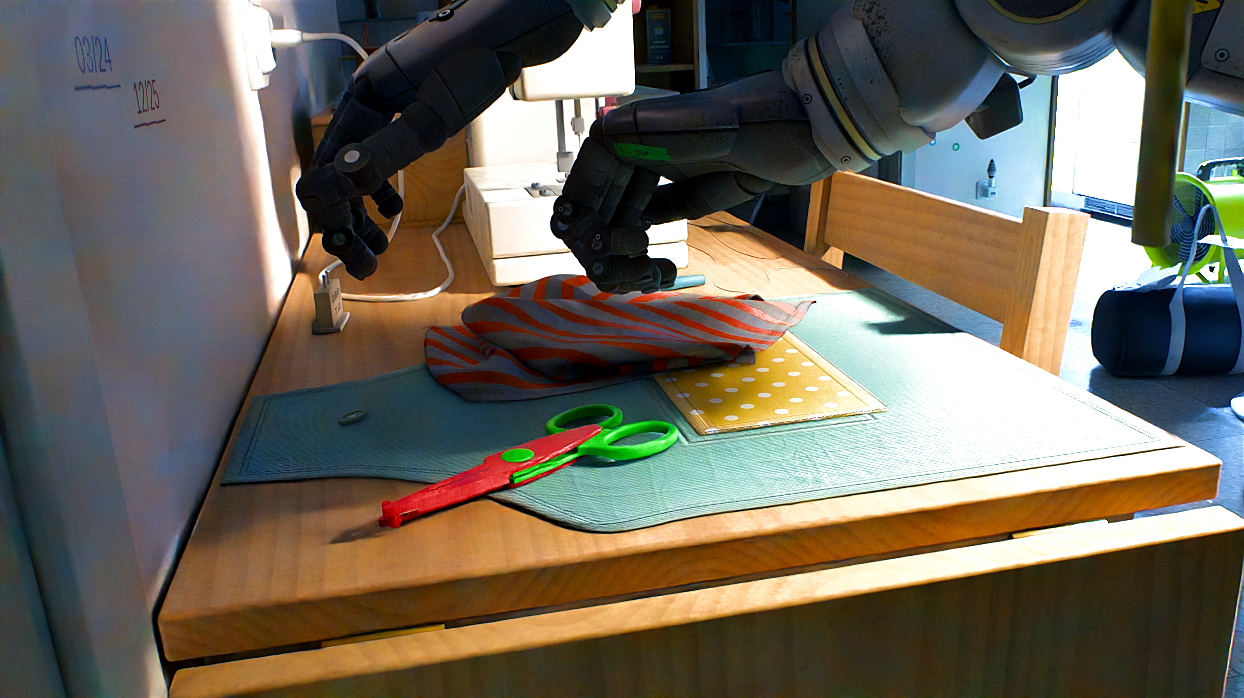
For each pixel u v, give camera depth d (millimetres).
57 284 307
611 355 635
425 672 402
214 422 569
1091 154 5035
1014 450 508
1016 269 708
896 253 892
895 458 506
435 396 629
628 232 450
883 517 455
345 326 802
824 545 453
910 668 452
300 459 542
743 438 541
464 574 421
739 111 417
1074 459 493
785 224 5348
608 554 432
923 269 846
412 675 401
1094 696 481
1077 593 461
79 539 302
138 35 489
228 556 443
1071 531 473
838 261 1055
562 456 515
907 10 382
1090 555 456
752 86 421
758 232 1088
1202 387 2767
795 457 514
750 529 445
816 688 444
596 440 526
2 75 280
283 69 1126
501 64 459
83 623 299
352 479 517
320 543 451
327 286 796
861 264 4380
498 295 769
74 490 303
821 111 403
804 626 434
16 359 274
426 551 439
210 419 560
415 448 550
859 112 398
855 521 453
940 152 4171
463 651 405
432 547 443
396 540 451
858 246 964
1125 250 4402
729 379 631
